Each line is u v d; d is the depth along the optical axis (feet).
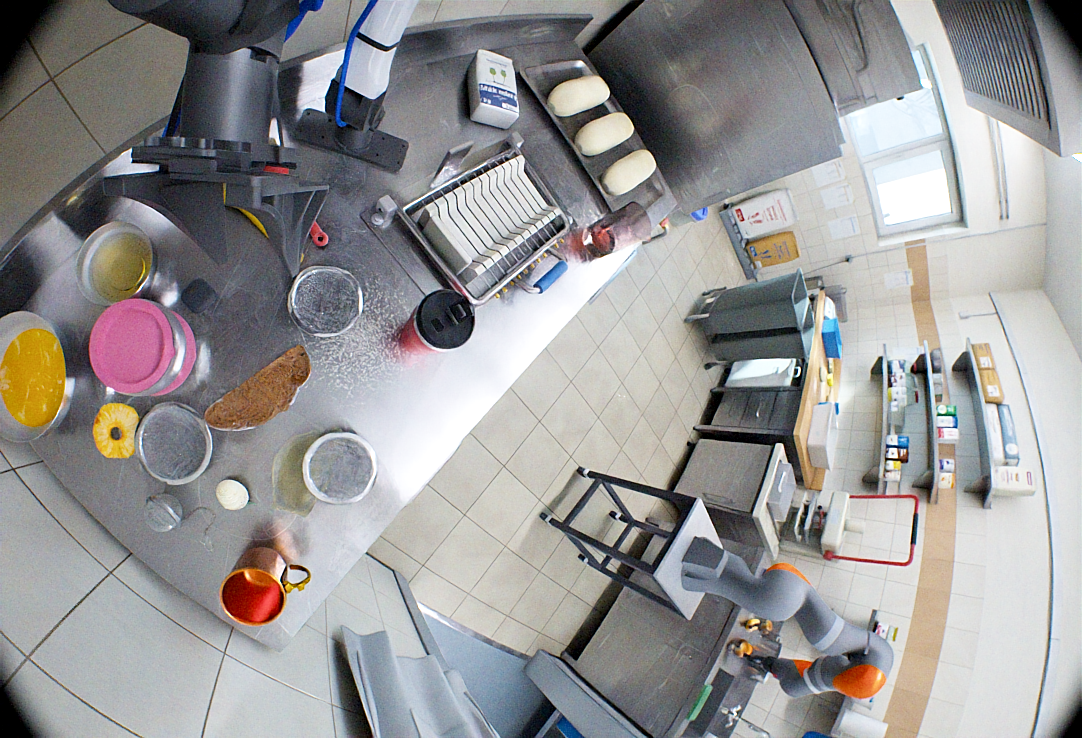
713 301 8.215
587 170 2.531
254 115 0.427
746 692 4.651
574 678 4.833
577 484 6.126
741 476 6.498
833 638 2.392
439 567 4.523
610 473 6.648
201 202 0.541
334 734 1.061
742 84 2.441
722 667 4.243
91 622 0.505
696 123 3.015
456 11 1.518
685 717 3.637
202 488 1.123
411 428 1.756
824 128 2.263
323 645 1.666
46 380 0.637
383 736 1.199
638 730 3.854
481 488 4.996
